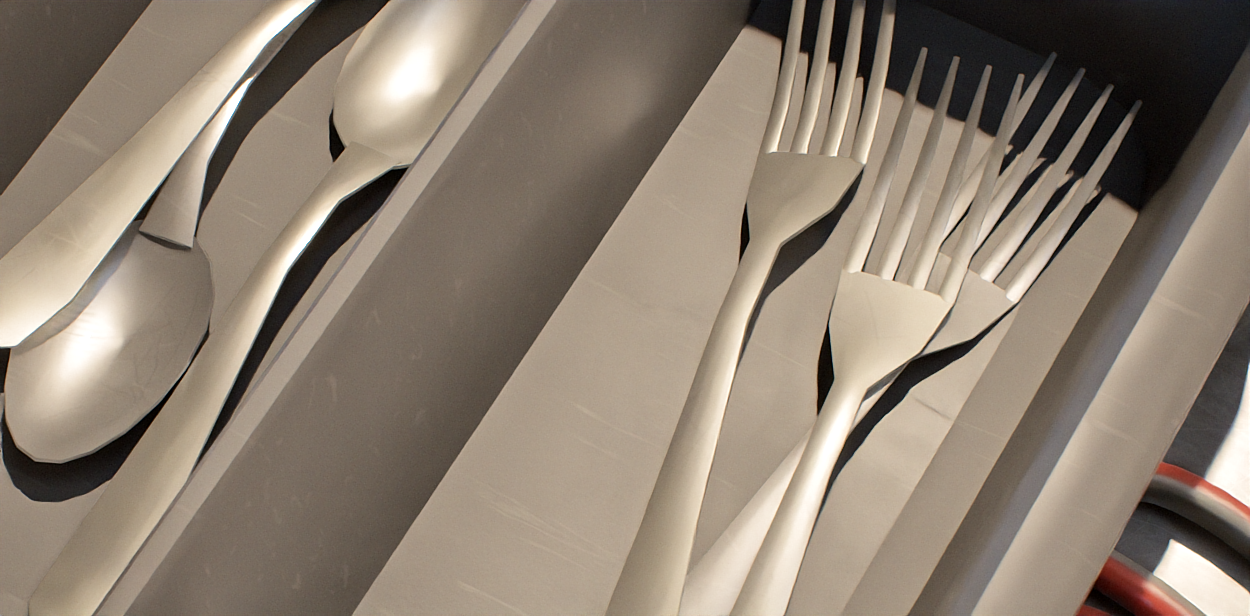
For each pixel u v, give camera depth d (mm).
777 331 522
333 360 435
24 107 542
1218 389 514
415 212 441
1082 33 536
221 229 542
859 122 542
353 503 475
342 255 537
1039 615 390
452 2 557
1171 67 518
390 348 456
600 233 531
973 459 506
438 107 550
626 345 523
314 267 536
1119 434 402
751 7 553
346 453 460
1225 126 451
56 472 520
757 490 507
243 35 537
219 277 537
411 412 480
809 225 519
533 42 454
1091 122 519
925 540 499
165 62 561
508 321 505
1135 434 402
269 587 456
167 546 415
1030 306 520
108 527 510
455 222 456
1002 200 525
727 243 532
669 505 493
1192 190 433
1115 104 538
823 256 529
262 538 443
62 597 505
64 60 547
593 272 531
